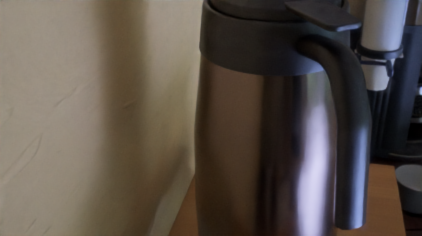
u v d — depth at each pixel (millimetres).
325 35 318
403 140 1169
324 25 277
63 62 328
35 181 307
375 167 613
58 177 334
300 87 327
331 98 342
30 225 305
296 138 340
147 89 495
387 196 563
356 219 304
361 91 281
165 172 581
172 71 574
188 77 647
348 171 290
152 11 489
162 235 591
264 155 345
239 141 347
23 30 281
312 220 376
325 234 394
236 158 353
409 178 1082
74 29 339
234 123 344
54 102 321
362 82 282
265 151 343
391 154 1186
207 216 402
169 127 581
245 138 344
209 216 399
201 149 380
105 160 408
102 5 378
